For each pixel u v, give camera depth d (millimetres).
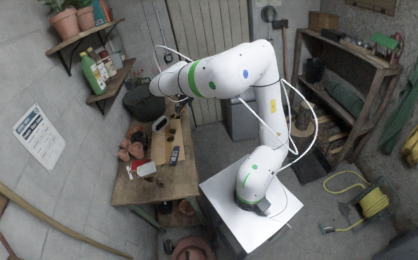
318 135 1732
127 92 1475
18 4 375
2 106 355
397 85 789
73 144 716
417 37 462
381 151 1066
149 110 1337
